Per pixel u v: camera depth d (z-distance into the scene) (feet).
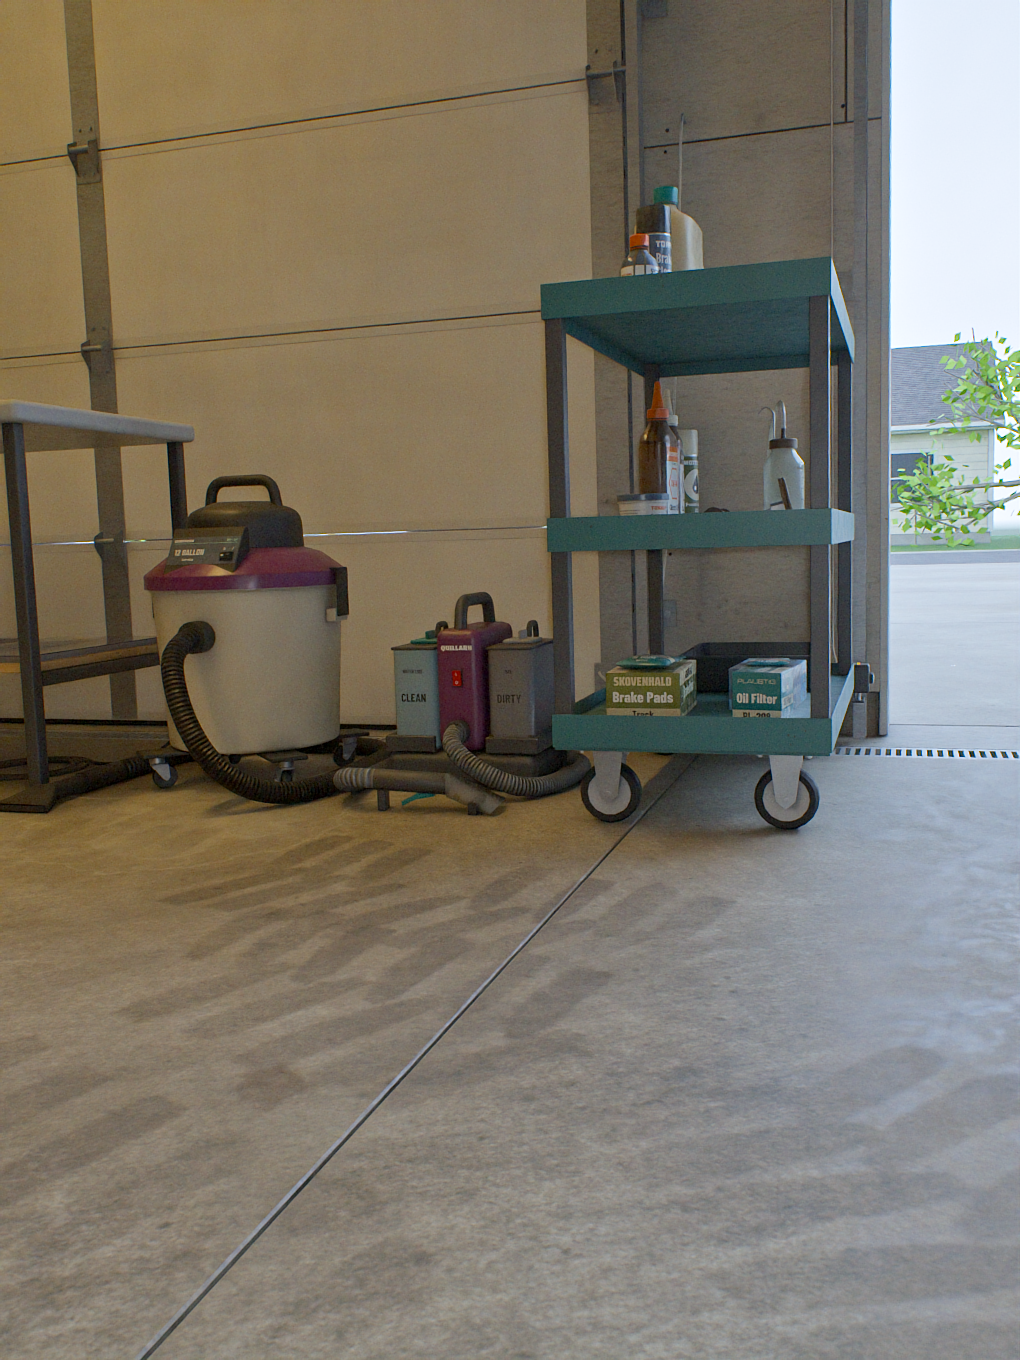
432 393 9.561
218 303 10.022
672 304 5.922
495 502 9.510
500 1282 2.532
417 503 9.704
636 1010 3.960
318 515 9.974
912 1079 3.404
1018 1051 3.564
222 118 9.822
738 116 8.806
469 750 7.574
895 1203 2.782
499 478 9.478
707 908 5.015
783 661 6.835
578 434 9.251
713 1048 3.650
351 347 9.719
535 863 5.793
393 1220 2.776
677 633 9.374
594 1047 3.683
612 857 5.858
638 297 5.967
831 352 8.164
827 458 5.802
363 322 9.660
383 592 9.881
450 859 5.913
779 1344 2.312
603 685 9.407
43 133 10.326
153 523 10.445
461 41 9.172
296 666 7.653
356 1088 3.455
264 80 9.678
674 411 8.954
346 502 9.886
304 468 9.963
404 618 9.852
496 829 6.498
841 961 4.352
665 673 6.450
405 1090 3.433
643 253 7.132
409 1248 2.664
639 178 8.725
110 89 10.091
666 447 7.298
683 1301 2.450
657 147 9.003
